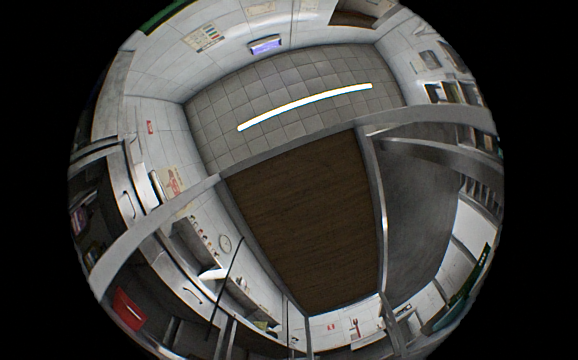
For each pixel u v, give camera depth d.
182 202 0.247
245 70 1.966
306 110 2.188
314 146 0.436
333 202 0.486
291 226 0.510
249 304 1.712
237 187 0.472
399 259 0.576
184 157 1.924
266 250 0.540
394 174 0.454
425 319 0.803
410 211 0.497
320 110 2.184
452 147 0.140
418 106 0.134
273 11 0.690
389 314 0.433
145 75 0.689
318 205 0.489
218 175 0.431
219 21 0.603
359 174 0.459
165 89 1.305
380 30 0.944
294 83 2.055
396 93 1.987
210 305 0.638
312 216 0.500
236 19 0.682
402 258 0.576
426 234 0.541
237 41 1.157
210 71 1.605
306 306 0.661
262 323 1.125
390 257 0.566
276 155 0.445
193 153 2.192
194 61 1.145
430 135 0.401
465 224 0.785
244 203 0.487
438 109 0.094
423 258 0.599
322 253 0.545
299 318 2.460
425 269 0.645
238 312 1.587
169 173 1.521
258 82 2.045
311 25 1.111
